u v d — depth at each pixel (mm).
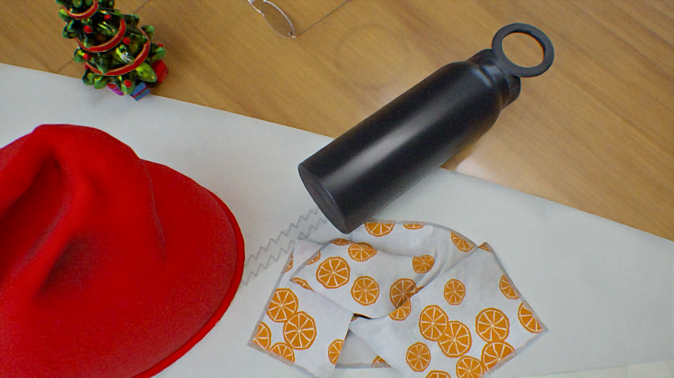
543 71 402
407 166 368
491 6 499
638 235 416
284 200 435
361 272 385
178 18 503
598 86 465
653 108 456
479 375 382
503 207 428
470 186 435
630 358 384
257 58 485
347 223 360
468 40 486
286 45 489
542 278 407
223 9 505
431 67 476
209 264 336
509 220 424
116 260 259
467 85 383
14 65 489
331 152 365
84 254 248
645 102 459
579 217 423
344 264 392
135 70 431
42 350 259
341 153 361
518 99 463
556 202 428
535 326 393
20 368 269
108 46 400
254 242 423
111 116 466
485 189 433
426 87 388
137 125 463
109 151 245
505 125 454
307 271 393
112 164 242
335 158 359
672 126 450
